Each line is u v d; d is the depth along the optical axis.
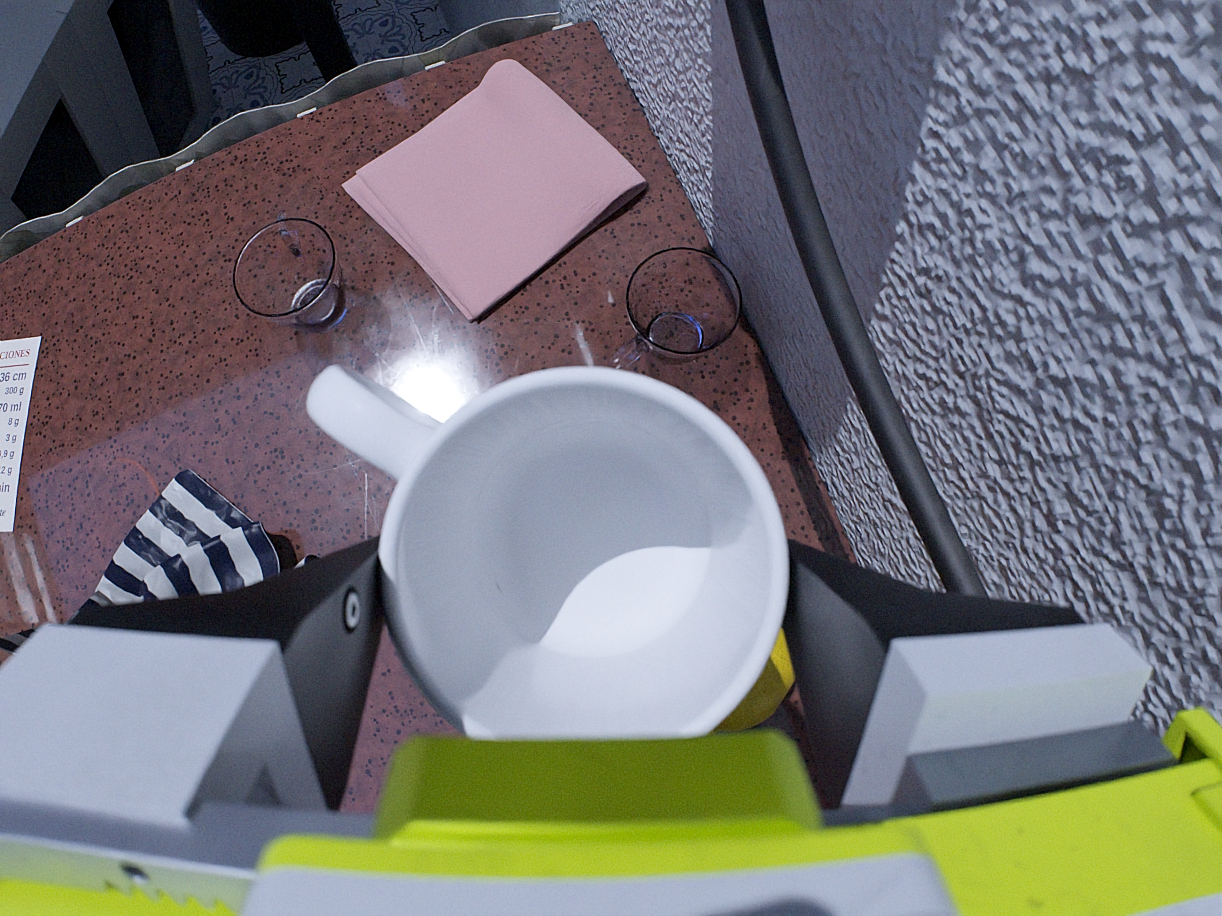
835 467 0.393
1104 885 0.060
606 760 0.051
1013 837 0.067
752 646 0.128
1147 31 0.116
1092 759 0.076
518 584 0.203
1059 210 0.166
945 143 0.199
